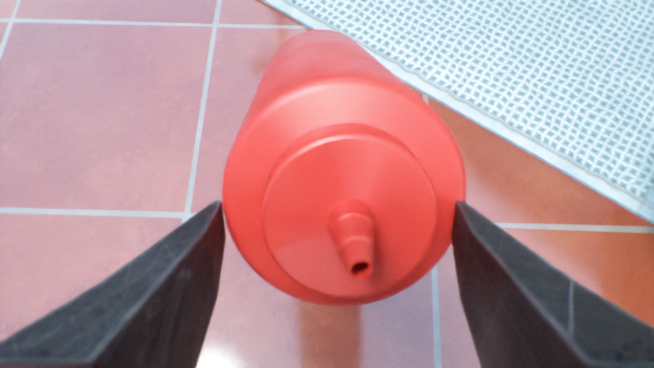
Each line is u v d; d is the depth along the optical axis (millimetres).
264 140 119
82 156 358
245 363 304
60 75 385
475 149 360
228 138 364
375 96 117
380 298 134
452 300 318
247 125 119
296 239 115
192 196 346
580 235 335
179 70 387
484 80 379
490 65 385
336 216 109
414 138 120
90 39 399
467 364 303
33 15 408
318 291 120
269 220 114
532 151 356
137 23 405
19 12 410
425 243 117
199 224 113
